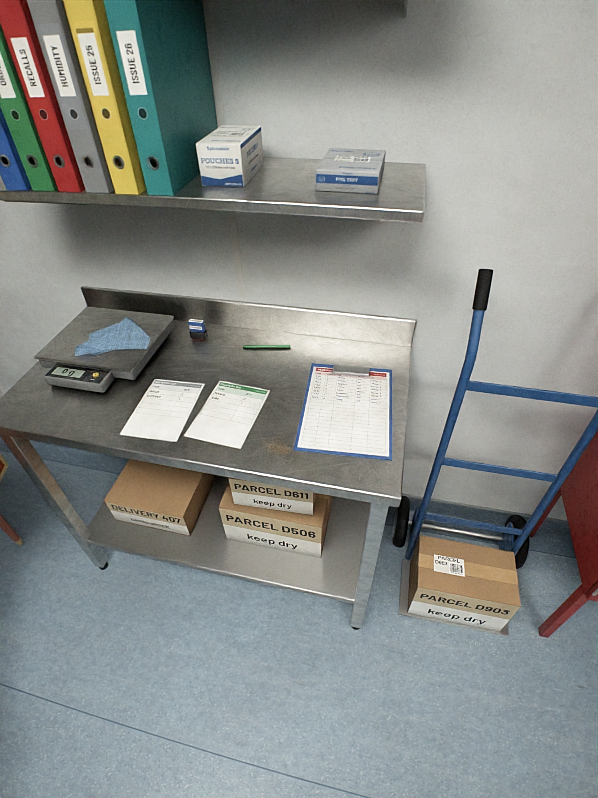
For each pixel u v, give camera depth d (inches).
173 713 53.05
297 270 48.37
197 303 53.70
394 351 50.43
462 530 65.89
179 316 55.73
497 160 36.89
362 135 38.01
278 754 49.85
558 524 67.27
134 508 59.50
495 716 51.88
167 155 31.76
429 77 34.09
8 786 47.68
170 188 33.07
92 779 48.25
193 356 50.67
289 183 34.84
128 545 60.42
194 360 50.12
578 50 30.81
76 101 30.15
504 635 58.52
